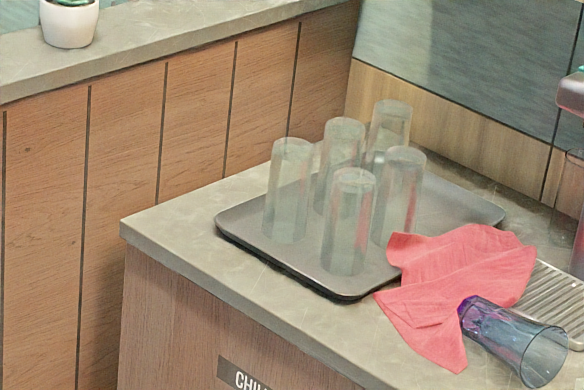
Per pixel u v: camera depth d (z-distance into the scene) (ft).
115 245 7.119
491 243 6.856
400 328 6.136
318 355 6.022
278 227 6.798
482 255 6.766
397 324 6.162
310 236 6.751
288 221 6.860
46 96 6.343
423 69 7.661
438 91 7.631
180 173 7.274
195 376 6.712
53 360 7.121
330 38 7.773
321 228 6.831
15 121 6.264
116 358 7.501
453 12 7.408
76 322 7.135
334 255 6.614
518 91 7.260
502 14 7.193
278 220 6.859
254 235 6.706
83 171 6.723
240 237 6.569
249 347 6.364
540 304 6.410
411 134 7.854
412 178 7.394
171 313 6.702
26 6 9.243
